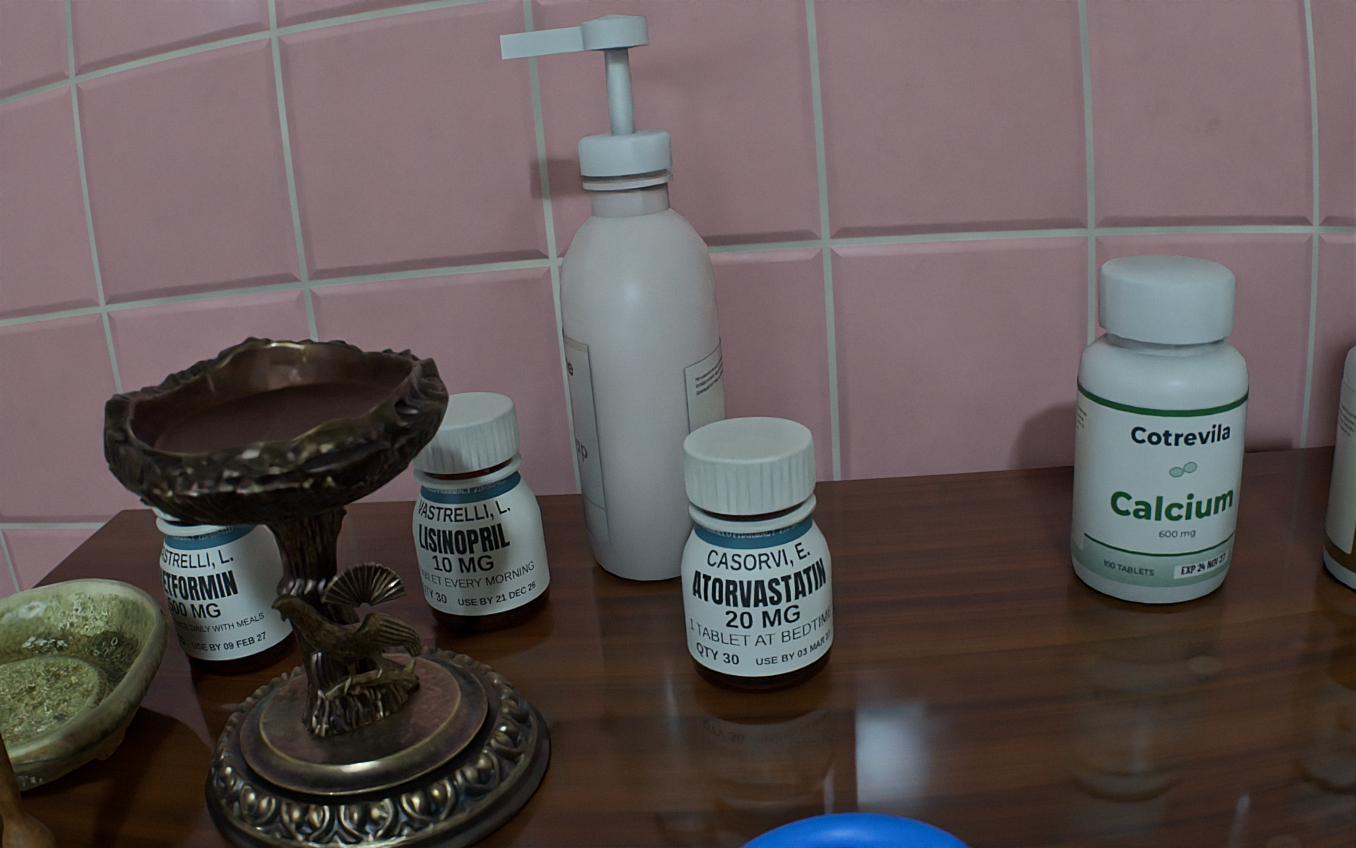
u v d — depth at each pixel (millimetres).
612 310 345
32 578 520
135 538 445
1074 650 308
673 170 432
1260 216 417
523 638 347
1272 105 401
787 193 431
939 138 420
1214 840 220
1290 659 283
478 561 341
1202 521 312
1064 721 276
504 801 259
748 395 459
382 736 264
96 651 324
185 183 446
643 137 352
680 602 362
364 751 258
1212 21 393
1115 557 326
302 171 441
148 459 215
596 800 266
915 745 275
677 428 360
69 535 509
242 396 272
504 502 344
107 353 475
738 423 312
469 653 340
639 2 411
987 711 286
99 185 449
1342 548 313
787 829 181
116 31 425
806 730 287
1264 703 266
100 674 306
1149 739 262
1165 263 321
